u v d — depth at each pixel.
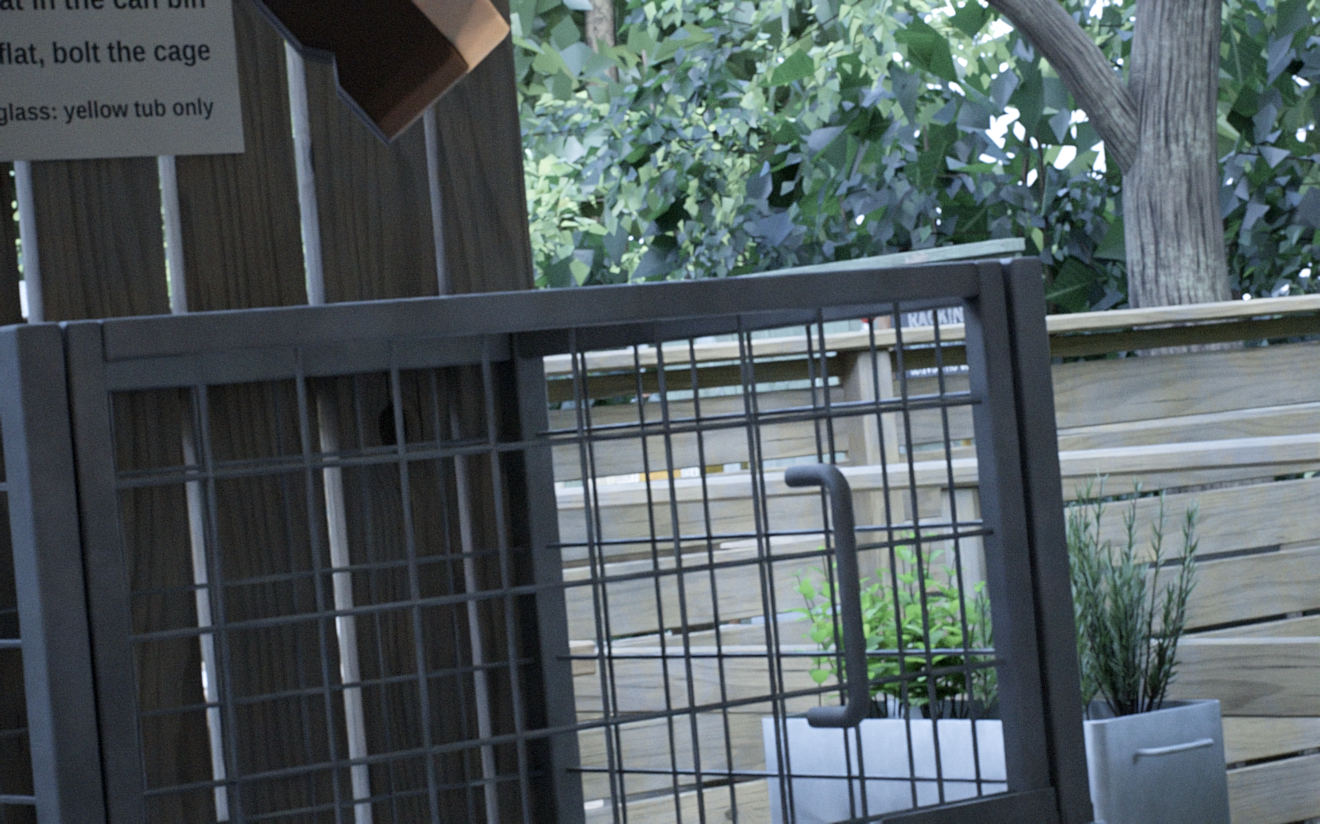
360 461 1.931
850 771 2.361
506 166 2.644
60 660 1.808
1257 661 4.458
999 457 2.187
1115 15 10.759
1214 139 8.256
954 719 4.640
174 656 2.462
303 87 2.557
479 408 2.617
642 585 6.235
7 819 2.383
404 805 2.563
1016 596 2.188
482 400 2.619
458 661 2.561
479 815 2.599
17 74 2.417
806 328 2.365
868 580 6.505
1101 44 11.341
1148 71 8.227
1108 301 11.047
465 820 2.592
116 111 2.459
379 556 2.563
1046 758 2.194
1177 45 8.196
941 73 11.364
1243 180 10.303
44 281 2.422
